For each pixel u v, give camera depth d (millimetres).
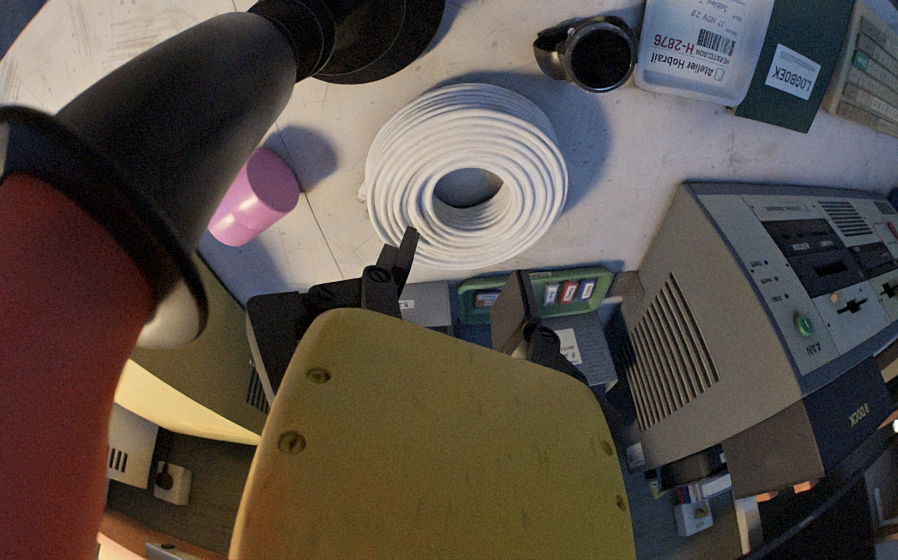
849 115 187
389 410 69
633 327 453
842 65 154
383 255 146
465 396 80
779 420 174
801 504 333
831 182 299
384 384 75
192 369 324
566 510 61
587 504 64
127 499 456
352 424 63
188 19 169
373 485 53
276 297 104
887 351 210
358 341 84
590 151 294
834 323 178
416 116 223
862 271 203
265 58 58
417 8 176
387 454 60
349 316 91
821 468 117
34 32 106
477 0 192
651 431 389
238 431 421
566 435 81
